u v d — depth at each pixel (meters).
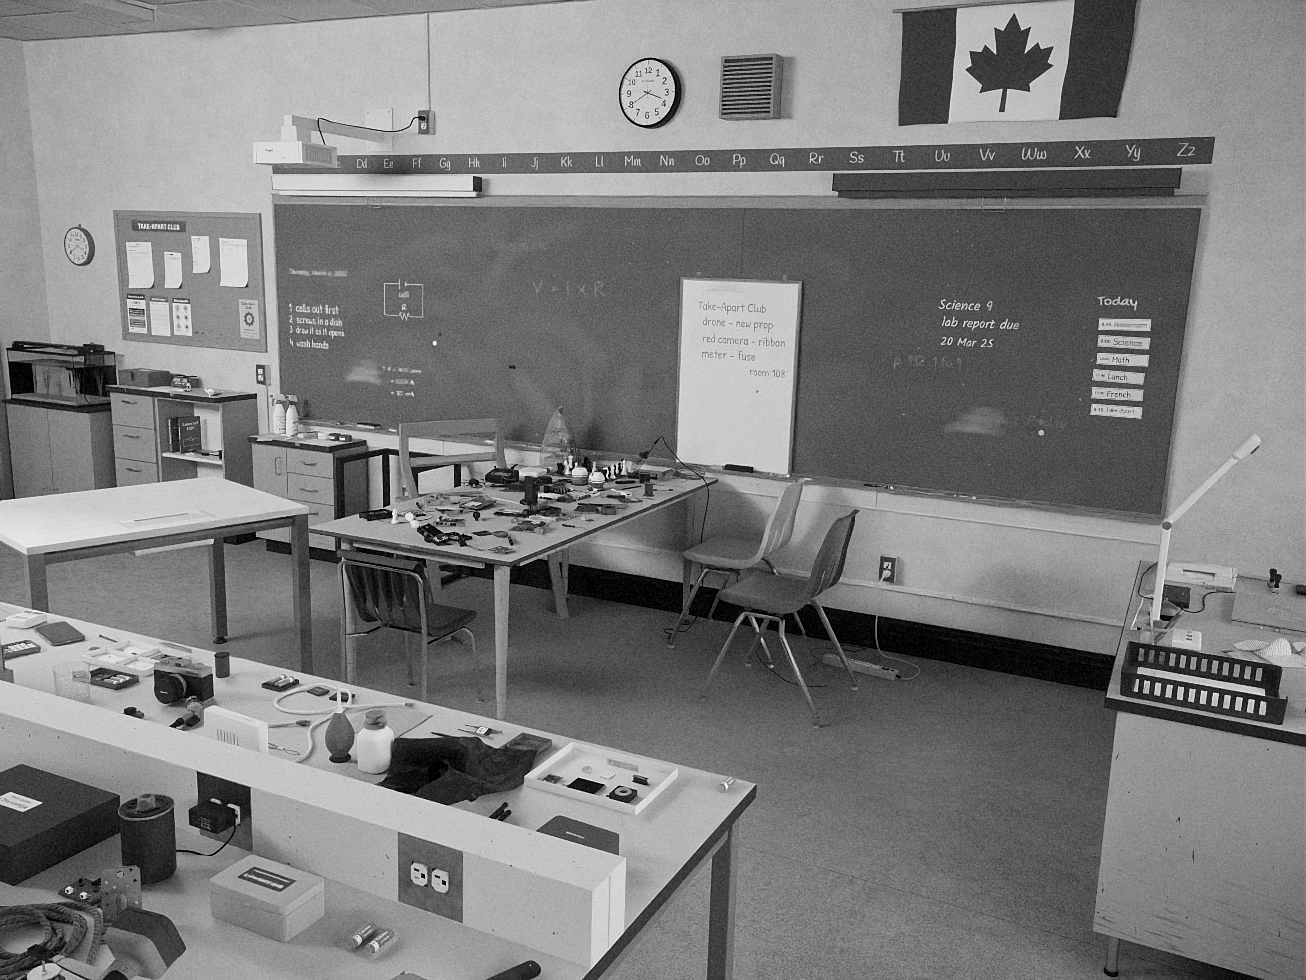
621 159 5.362
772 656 5.044
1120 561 4.660
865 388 5.005
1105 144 4.425
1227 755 2.605
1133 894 2.754
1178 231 4.354
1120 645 3.074
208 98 6.457
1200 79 4.251
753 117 4.954
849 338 4.999
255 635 5.119
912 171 4.769
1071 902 3.155
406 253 6.008
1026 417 4.717
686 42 5.122
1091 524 4.672
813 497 5.200
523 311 5.740
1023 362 4.686
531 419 5.830
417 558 5.753
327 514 6.206
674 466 5.430
